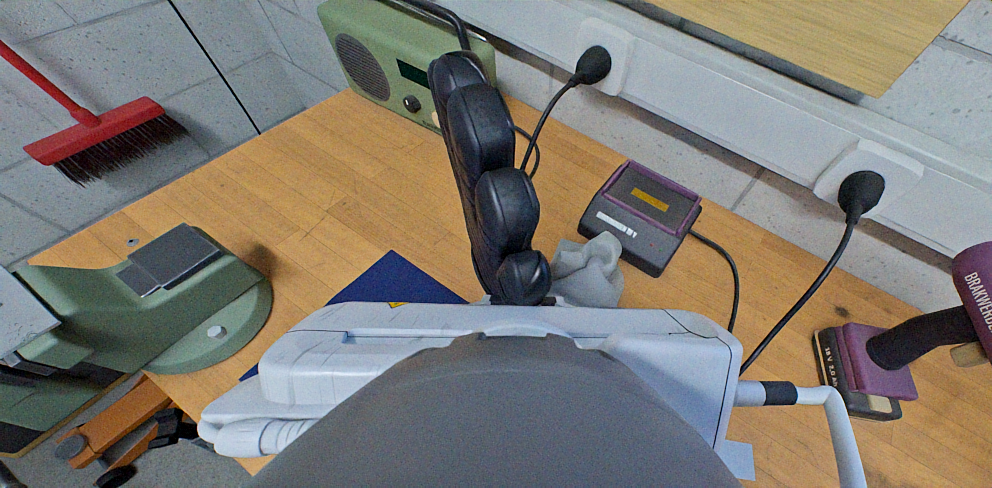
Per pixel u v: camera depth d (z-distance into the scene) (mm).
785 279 569
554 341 78
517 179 152
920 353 398
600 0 489
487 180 149
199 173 552
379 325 156
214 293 404
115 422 1035
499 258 202
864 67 377
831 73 395
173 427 871
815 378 491
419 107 593
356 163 595
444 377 56
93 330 329
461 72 168
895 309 562
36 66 821
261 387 124
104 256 471
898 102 409
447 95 170
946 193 408
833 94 436
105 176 1007
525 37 567
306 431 56
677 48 458
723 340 143
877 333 454
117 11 874
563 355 69
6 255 933
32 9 779
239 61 1119
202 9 992
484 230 165
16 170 874
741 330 516
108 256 472
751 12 396
